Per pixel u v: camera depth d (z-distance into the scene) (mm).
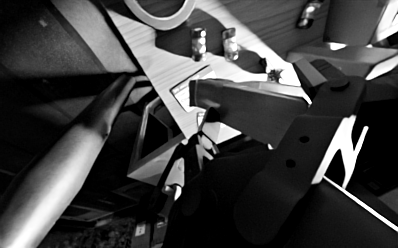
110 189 2086
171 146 498
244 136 1954
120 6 157
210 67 243
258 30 218
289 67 287
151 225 2046
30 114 975
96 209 2513
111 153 1517
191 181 53
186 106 291
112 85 734
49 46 738
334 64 180
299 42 250
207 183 54
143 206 2359
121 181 1992
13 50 699
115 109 604
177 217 55
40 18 647
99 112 502
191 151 76
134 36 183
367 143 1623
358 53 166
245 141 2060
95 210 2536
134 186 2199
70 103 1007
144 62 211
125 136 1394
